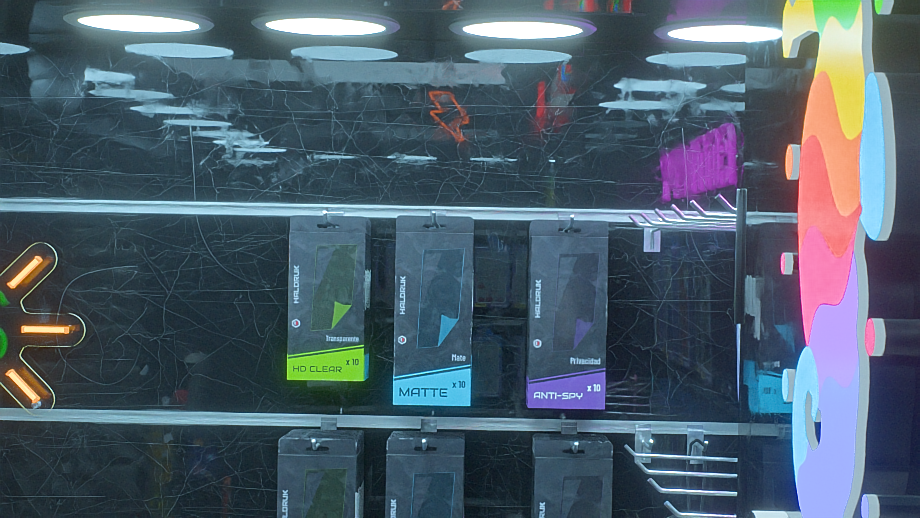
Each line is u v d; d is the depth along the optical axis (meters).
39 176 2.037
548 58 2.027
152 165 2.035
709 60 2.024
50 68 2.036
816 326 0.661
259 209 2.044
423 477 1.918
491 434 2.032
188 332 2.036
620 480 2.030
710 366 2.027
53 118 2.037
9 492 2.041
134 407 2.038
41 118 2.037
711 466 2.028
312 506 1.897
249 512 2.037
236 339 2.036
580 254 1.922
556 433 2.031
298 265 1.936
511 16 1.809
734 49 2.024
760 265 0.917
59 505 2.040
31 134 2.037
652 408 2.029
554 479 1.912
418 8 1.776
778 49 0.873
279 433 2.036
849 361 0.600
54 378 2.039
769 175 0.893
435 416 2.033
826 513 0.635
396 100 2.030
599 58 2.026
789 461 0.820
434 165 2.030
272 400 2.036
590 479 1.912
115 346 2.038
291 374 1.941
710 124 2.025
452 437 1.945
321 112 2.032
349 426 2.034
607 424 2.040
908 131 0.555
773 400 0.868
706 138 2.025
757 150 0.934
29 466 2.041
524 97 2.028
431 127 2.030
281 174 2.033
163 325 2.037
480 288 2.031
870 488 0.594
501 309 2.031
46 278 2.038
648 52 2.025
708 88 2.025
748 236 0.961
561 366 1.928
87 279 2.038
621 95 2.026
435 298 1.917
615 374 2.029
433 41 2.029
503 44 2.028
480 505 2.033
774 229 0.875
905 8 0.562
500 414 2.032
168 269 2.036
